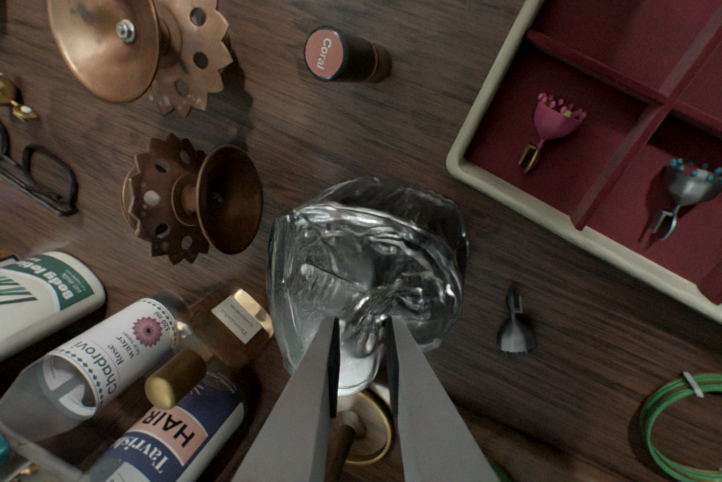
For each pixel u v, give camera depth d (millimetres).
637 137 177
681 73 168
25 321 289
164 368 221
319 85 234
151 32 172
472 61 206
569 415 254
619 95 187
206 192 219
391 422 276
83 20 184
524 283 235
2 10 286
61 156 314
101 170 306
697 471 237
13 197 346
